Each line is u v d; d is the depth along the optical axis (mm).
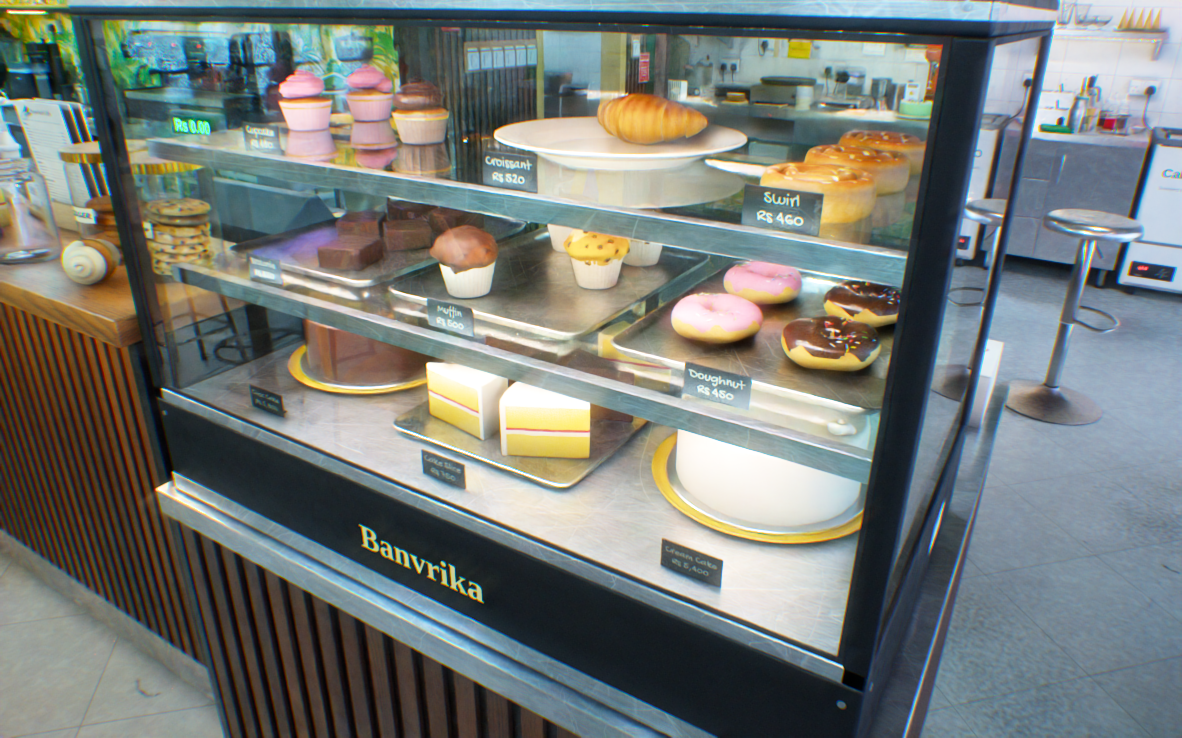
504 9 563
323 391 1041
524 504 813
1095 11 4852
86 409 1684
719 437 645
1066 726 1831
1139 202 4521
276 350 1176
